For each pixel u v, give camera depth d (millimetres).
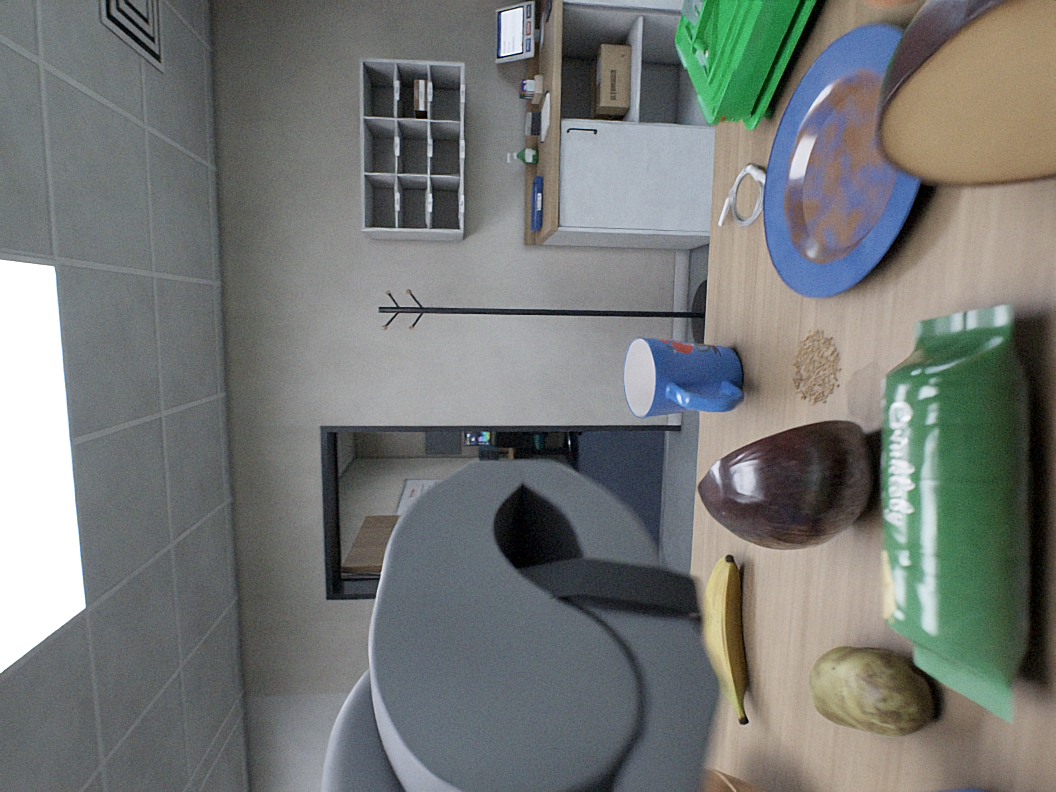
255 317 3134
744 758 621
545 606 114
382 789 90
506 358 3303
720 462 419
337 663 3436
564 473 178
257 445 3224
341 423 3255
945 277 365
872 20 429
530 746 85
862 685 373
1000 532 288
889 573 324
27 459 1684
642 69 3138
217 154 3009
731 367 626
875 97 420
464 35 3056
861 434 408
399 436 7105
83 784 1934
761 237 593
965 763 346
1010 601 288
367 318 3196
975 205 343
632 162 2697
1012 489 289
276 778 3493
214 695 2996
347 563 3686
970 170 286
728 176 667
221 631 3092
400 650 102
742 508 410
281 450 3241
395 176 2830
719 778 561
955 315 323
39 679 1737
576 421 3392
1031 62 224
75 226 1907
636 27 2684
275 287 3125
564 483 168
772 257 535
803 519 394
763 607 586
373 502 5396
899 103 252
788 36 507
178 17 2586
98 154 2026
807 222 504
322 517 3313
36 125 1723
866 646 435
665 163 2713
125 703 2191
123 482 2189
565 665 100
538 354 3318
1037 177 284
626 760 88
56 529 1806
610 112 2836
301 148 3047
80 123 1926
